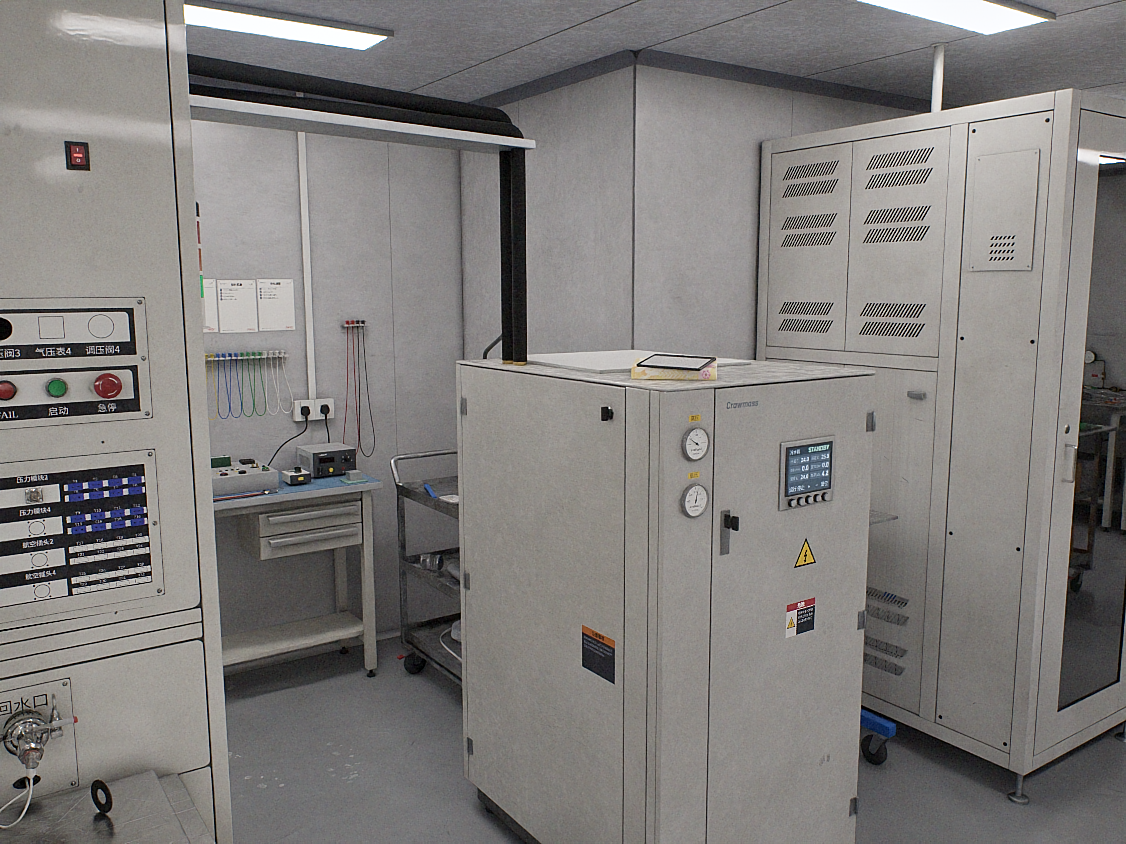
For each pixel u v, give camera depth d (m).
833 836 2.523
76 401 1.393
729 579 2.176
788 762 2.377
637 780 2.198
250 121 2.091
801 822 2.436
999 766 3.205
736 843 2.298
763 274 3.672
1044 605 2.902
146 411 1.450
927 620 3.190
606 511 2.209
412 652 3.964
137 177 1.407
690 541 2.090
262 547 3.620
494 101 4.039
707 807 2.224
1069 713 3.076
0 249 1.318
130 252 1.413
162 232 1.436
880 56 3.348
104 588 1.445
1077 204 2.738
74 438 1.399
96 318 1.395
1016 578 2.917
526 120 3.861
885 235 3.203
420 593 4.494
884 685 3.365
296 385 4.030
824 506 2.341
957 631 3.104
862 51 3.275
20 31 1.301
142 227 1.419
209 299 3.781
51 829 1.332
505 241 2.586
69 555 1.412
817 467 2.297
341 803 2.989
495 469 2.627
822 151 3.392
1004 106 2.818
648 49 3.236
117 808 1.385
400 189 4.197
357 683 3.893
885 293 3.223
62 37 1.331
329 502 3.776
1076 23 2.933
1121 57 3.374
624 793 2.246
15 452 1.357
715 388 2.095
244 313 3.866
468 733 2.905
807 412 2.264
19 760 1.405
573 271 3.677
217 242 3.776
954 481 3.066
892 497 3.270
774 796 2.361
